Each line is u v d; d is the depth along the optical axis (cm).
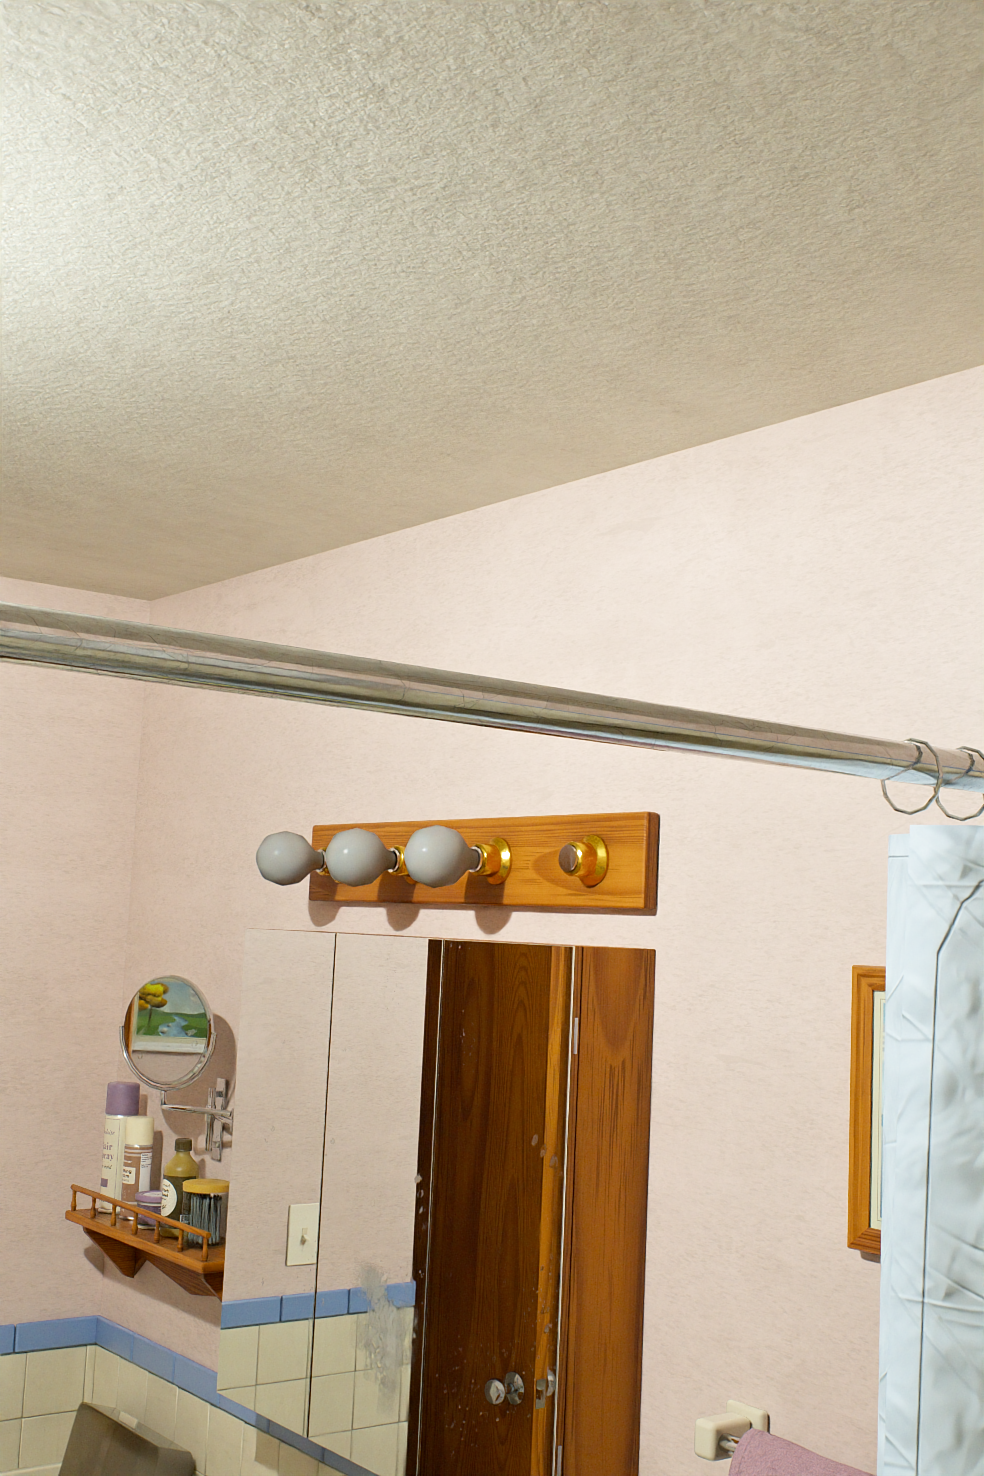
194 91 121.7
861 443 182.7
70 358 181.6
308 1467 245.4
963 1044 99.2
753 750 94.2
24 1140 298.5
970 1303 96.9
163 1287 287.1
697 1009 193.3
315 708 267.7
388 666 80.1
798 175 130.6
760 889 187.5
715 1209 187.8
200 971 288.6
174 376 186.1
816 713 183.7
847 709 180.3
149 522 255.8
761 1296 181.1
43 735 305.5
